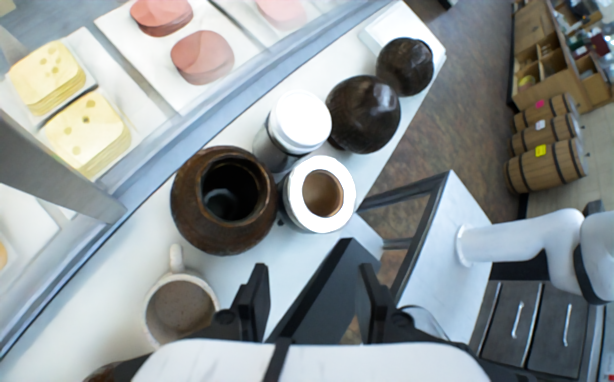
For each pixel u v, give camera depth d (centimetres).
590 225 31.7
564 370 68.3
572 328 76.6
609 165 153.7
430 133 183.7
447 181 67.5
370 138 36.8
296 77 46.7
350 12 54.7
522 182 205.1
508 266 143.7
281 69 45.8
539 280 117.8
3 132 7.7
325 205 37.3
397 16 61.5
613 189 140.3
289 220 31.7
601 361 64.6
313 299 93.9
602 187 150.7
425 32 65.8
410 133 173.5
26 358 21.0
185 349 6.5
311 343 87.7
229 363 6.1
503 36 362.2
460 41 259.7
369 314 10.3
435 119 191.4
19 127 9.0
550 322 87.2
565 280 37.3
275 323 34.8
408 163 165.1
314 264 39.3
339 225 30.7
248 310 10.4
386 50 47.7
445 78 216.8
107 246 28.8
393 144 52.5
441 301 56.5
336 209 31.9
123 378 7.2
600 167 161.5
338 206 32.0
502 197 212.3
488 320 116.2
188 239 26.1
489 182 206.7
